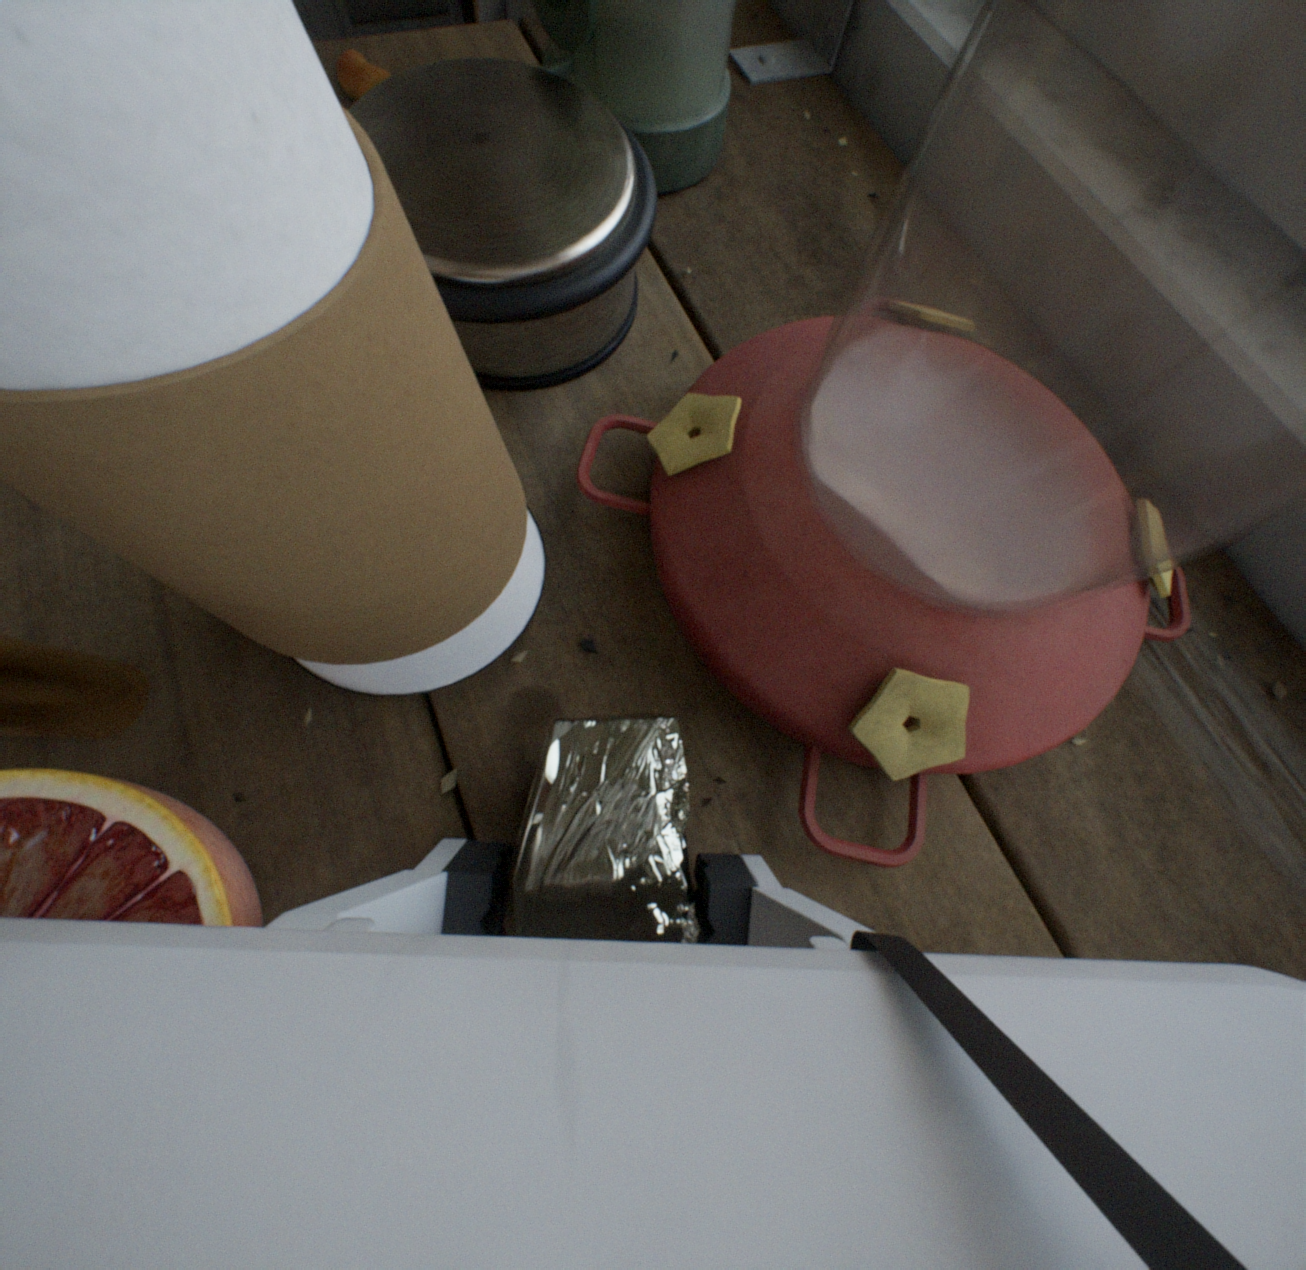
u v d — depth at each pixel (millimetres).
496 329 128
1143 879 120
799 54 216
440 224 114
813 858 115
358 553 60
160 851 75
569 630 127
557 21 144
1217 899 120
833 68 218
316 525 54
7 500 124
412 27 739
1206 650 142
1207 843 124
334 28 468
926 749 99
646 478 143
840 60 214
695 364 158
